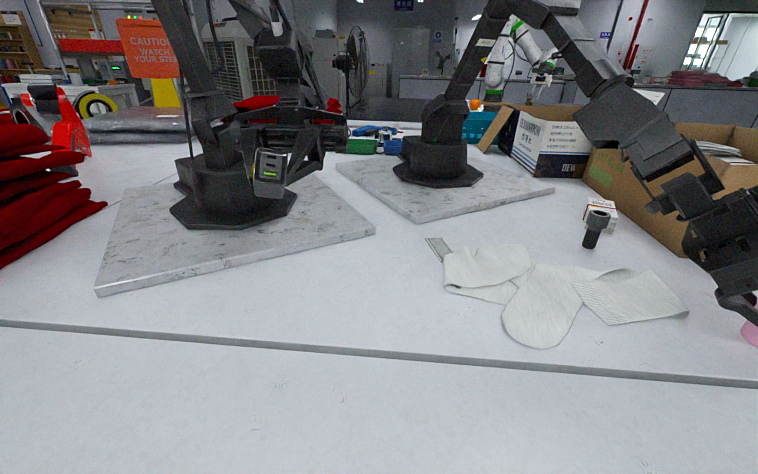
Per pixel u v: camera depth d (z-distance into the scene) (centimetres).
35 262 47.3
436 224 61.1
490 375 32.1
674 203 36.0
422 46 842.0
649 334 37.5
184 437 26.3
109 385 30.2
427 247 53.6
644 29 1194.2
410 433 27.0
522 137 94.3
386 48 889.9
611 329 38.1
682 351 35.4
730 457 25.9
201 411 28.2
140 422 27.3
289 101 42.9
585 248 54.5
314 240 51.7
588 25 1202.4
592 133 39.4
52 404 28.5
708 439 27.1
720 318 40.1
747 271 29.9
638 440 26.9
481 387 30.9
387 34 874.5
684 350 35.5
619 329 38.1
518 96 541.9
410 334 36.6
